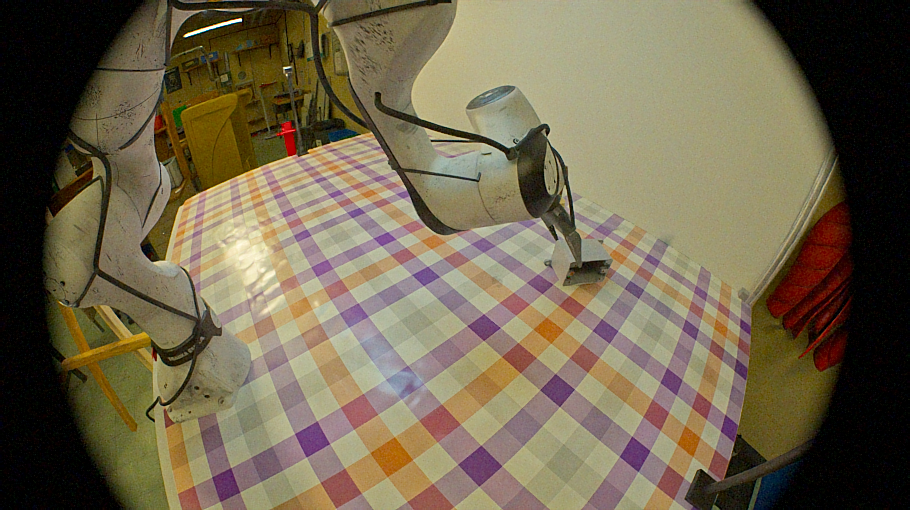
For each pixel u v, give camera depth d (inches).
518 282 23.33
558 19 25.00
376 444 13.45
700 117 19.03
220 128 82.86
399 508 10.81
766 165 14.98
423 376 16.91
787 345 22.72
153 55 4.37
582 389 15.94
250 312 19.92
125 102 4.37
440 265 24.76
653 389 15.30
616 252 26.85
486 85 39.32
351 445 13.25
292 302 21.03
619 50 22.09
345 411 14.80
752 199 17.65
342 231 28.59
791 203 13.77
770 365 25.84
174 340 10.61
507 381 16.66
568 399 15.50
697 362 16.37
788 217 14.50
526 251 26.48
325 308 20.75
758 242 18.41
